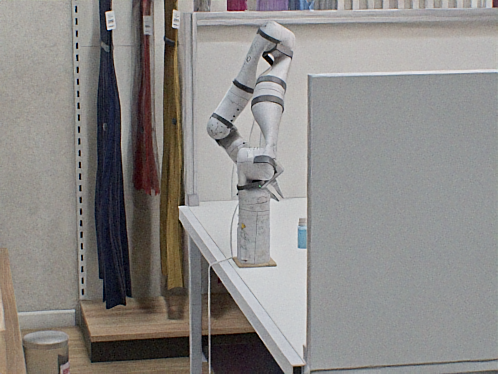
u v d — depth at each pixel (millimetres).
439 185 3243
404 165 3219
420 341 3302
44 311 6215
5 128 6047
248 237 4180
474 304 3311
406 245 3254
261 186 4388
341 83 3157
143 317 5953
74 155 6124
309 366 3271
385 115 3189
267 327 3604
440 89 3203
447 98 3210
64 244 6184
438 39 5173
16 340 2929
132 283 6261
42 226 6152
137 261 6248
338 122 3172
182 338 5807
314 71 5107
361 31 5113
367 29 5116
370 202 3219
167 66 5855
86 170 6133
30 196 6119
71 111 6088
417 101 3198
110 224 5702
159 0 6065
